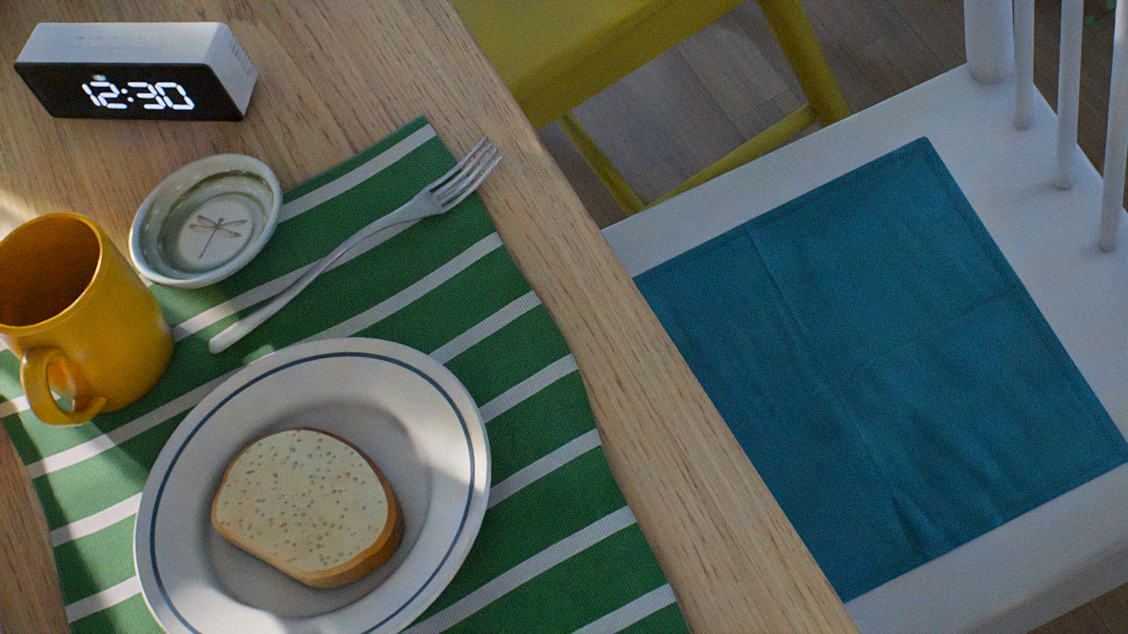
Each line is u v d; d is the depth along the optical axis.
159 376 1.198
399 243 1.218
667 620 1.027
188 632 1.074
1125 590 1.774
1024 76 1.480
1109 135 1.355
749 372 1.458
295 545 1.085
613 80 1.750
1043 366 1.399
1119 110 1.333
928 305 1.452
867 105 2.161
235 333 1.207
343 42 1.332
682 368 1.117
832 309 1.471
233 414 1.154
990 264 1.458
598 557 1.059
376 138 1.275
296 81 1.322
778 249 1.514
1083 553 1.312
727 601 1.028
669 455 1.087
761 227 1.529
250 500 1.109
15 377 1.235
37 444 1.199
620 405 1.113
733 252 1.523
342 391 1.148
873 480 1.382
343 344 1.158
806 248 1.508
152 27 1.305
